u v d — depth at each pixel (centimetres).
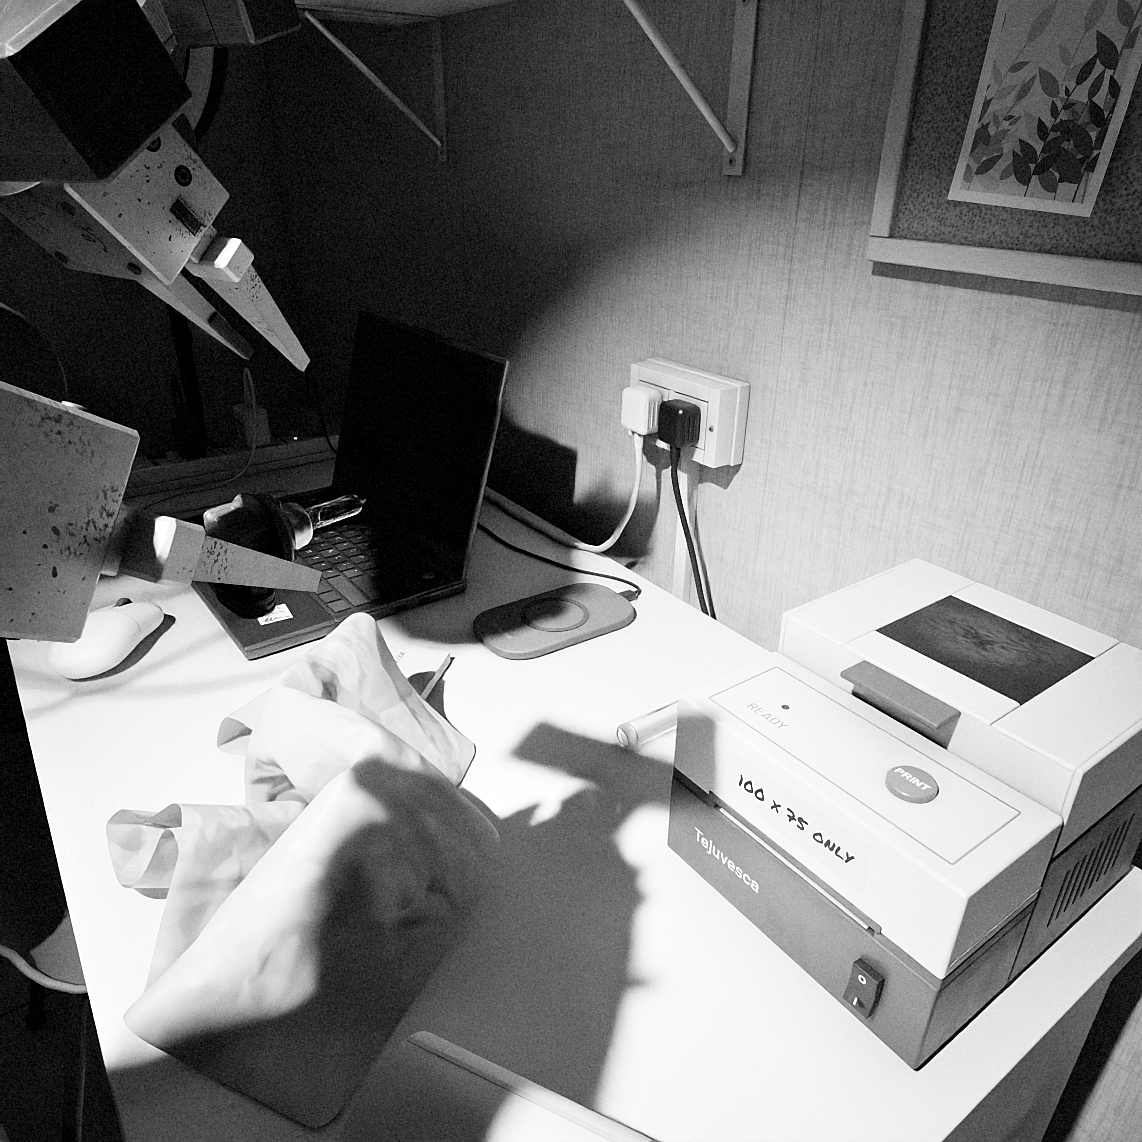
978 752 42.9
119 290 146.0
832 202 62.9
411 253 119.5
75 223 34.7
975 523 60.1
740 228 70.6
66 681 70.3
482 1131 30.9
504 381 78.1
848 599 53.2
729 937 48.2
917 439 62.2
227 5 34.0
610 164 81.5
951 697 43.9
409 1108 31.6
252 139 149.3
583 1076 40.9
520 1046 42.2
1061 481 54.5
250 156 150.1
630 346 85.9
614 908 49.9
